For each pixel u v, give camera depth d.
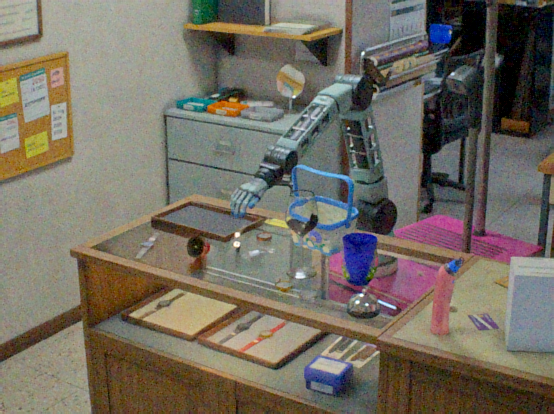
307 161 4.400
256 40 4.783
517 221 5.652
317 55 4.506
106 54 4.234
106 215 4.427
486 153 3.579
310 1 4.550
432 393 2.212
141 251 2.729
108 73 4.269
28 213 3.993
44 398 3.706
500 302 2.401
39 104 3.921
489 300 2.413
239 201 2.700
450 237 3.664
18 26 3.751
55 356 4.046
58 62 3.973
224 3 4.612
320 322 2.315
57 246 4.179
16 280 3.994
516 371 2.059
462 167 6.240
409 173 5.302
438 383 2.190
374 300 2.328
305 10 4.579
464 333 2.239
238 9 4.576
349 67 4.520
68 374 3.898
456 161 6.846
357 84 3.031
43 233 4.090
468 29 7.607
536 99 7.415
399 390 2.256
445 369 2.141
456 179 6.440
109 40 4.234
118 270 2.662
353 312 2.325
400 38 4.826
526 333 2.128
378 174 3.222
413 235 3.687
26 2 3.763
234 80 4.925
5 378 3.849
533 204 5.947
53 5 3.900
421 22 5.105
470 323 2.289
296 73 4.513
